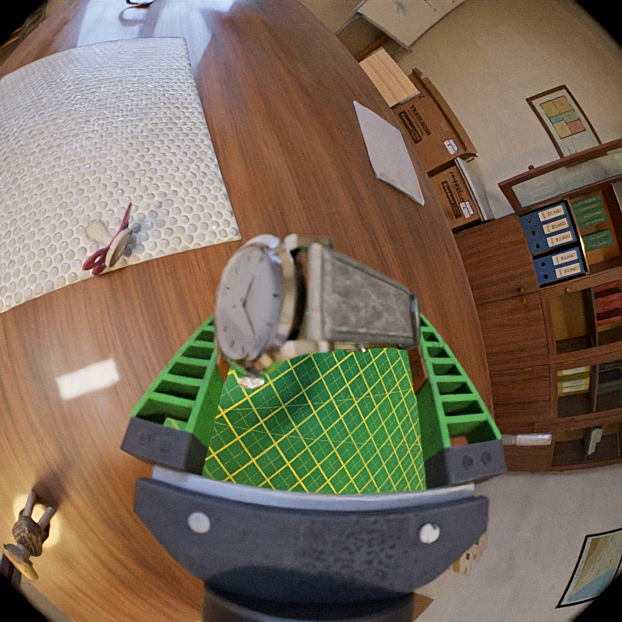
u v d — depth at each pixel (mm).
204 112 236
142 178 186
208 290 213
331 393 263
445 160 1488
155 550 127
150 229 187
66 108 129
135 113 181
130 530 123
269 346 58
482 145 1472
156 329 182
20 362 105
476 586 683
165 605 100
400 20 1015
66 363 132
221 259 225
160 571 119
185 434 67
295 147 309
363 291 65
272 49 339
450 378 86
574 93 631
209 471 177
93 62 136
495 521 1159
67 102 126
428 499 58
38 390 112
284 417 227
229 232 231
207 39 252
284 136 301
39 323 122
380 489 279
